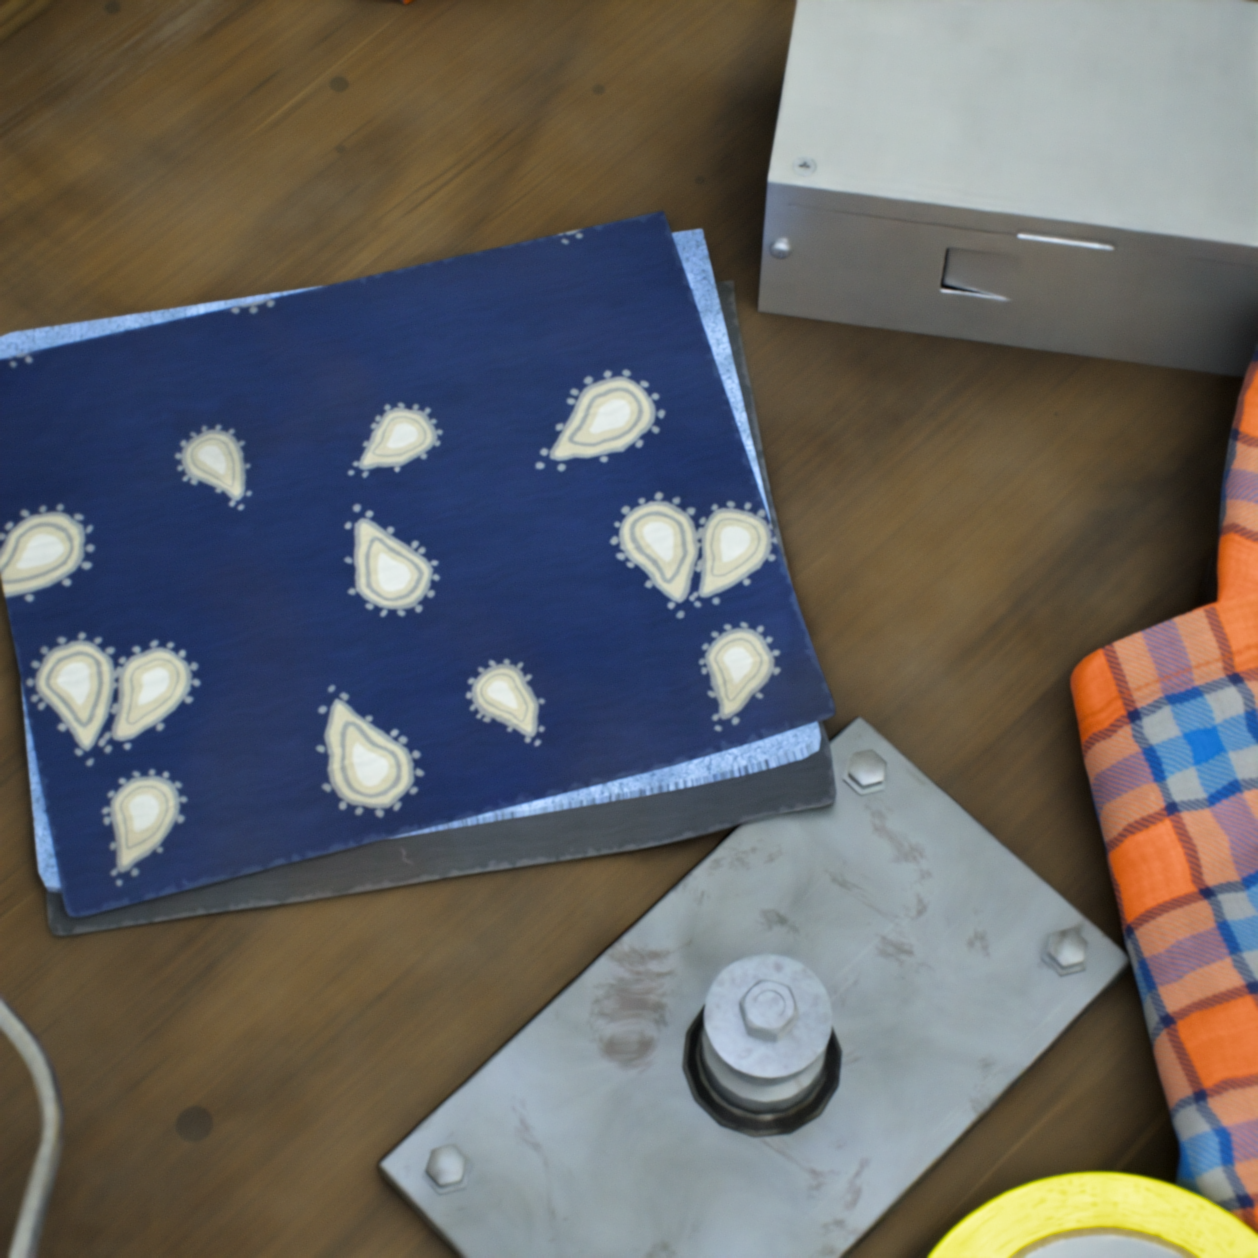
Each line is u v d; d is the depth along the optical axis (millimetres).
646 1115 714
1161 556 797
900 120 788
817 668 772
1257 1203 683
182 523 795
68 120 868
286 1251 706
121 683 772
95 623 780
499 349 822
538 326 825
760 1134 711
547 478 802
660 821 757
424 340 823
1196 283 788
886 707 776
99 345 823
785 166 781
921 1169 707
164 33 884
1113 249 781
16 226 850
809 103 791
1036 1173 715
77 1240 707
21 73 877
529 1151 710
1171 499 806
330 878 750
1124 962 733
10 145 864
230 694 770
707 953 734
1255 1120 688
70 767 760
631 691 771
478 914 748
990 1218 679
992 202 775
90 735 765
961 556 797
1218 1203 687
